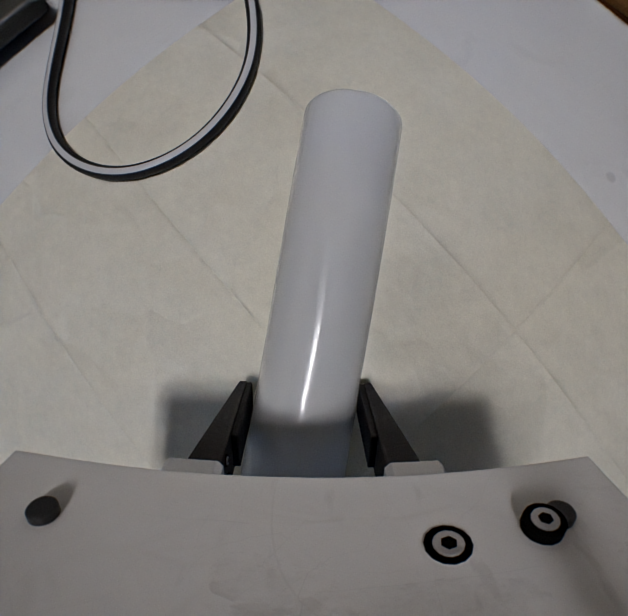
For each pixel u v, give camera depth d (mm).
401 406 145
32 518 51
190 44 163
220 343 150
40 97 165
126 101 162
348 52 158
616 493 60
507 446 142
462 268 148
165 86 161
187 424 149
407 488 67
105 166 152
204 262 153
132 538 53
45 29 169
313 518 60
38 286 156
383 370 147
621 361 142
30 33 170
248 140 156
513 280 147
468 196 150
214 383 149
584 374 142
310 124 124
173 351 151
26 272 157
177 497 63
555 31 155
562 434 141
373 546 55
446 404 145
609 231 146
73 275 156
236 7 163
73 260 156
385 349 147
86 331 153
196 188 156
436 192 151
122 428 150
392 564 51
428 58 156
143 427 149
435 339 147
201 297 152
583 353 143
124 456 149
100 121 161
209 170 156
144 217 156
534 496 62
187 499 63
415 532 57
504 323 146
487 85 154
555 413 142
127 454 149
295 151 155
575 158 150
